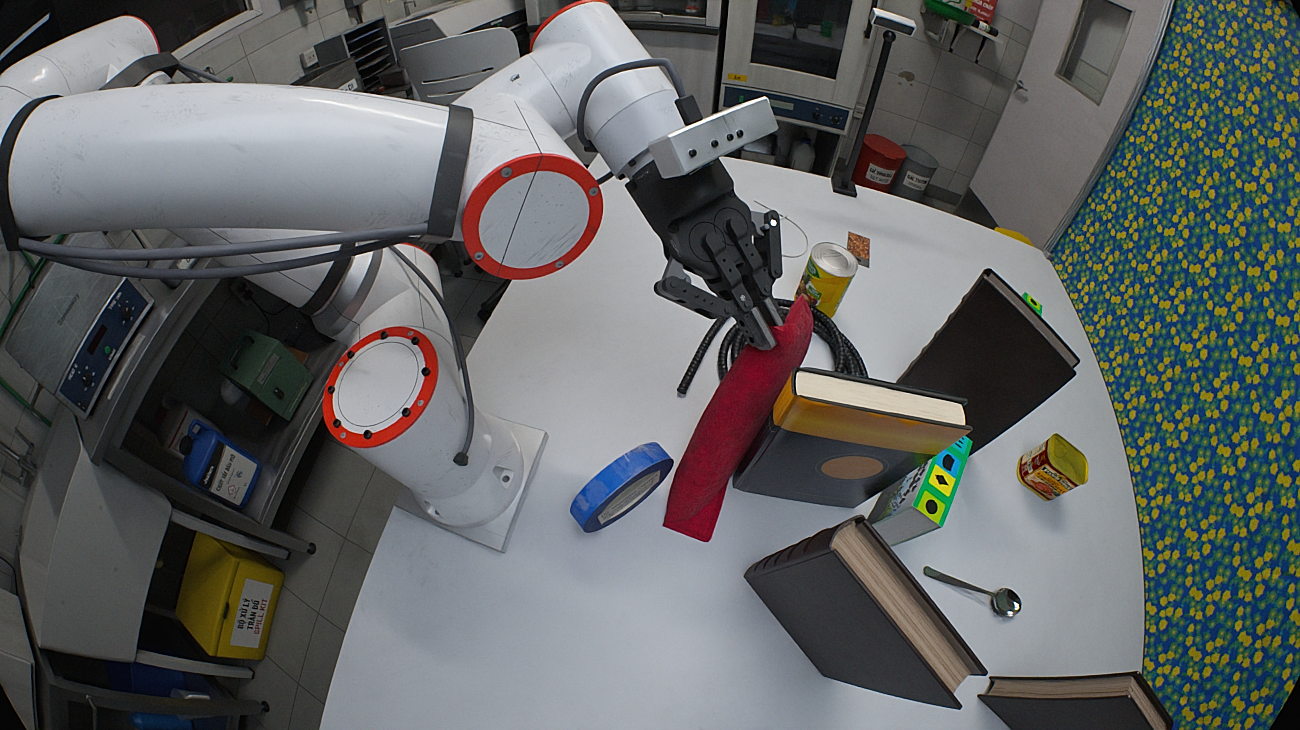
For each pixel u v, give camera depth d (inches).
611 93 9.96
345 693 11.13
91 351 11.82
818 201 32.43
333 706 10.51
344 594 36.22
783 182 34.03
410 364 11.71
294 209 5.37
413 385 11.26
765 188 33.26
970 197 76.89
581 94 10.21
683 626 14.66
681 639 14.32
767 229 12.60
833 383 11.21
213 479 26.15
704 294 11.76
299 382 38.63
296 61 38.43
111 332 14.05
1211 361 9.06
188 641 24.18
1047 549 14.49
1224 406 7.38
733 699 12.60
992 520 16.20
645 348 23.14
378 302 13.19
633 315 24.57
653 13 53.39
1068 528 14.90
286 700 25.13
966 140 72.30
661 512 17.75
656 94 10.08
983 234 31.60
